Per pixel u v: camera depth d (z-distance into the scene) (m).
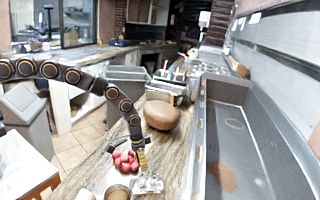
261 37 1.199
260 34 1.233
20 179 0.522
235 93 1.181
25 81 1.593
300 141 0.520
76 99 2.591
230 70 1.682
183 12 4.519
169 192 0.614
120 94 0.478
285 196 0.482
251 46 1.390
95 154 0.736
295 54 0.694
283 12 0.851
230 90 1.182
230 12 3.030
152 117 0.882
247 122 1.010
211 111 1.093
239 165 0.671
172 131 0.975
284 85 0.751
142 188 0.597
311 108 0.527
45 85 1.707
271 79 0.908
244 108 1.138
